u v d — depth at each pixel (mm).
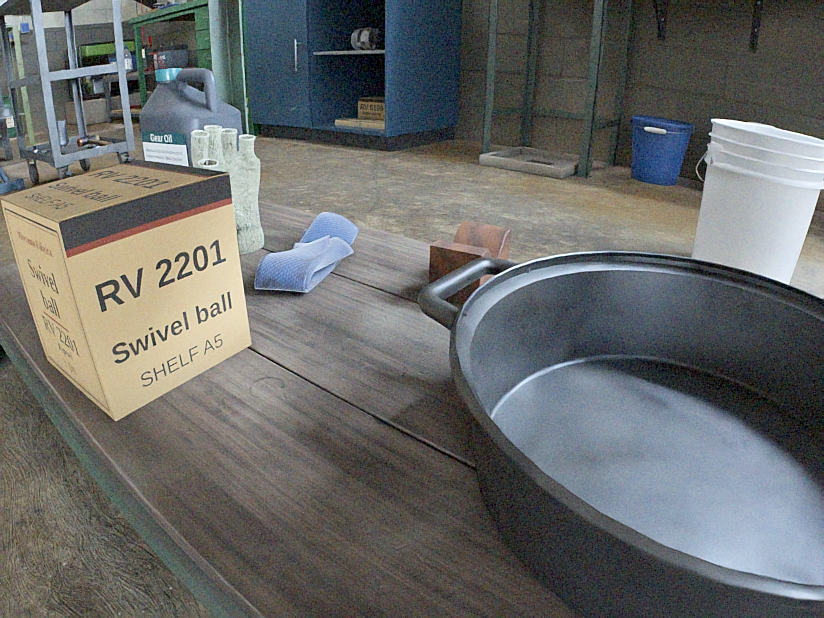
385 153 2477
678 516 336
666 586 211
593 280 498
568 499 220
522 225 1469
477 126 2833
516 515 289
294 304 643
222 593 310
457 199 1711
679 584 205
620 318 515
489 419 268
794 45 1711
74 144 2192
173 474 377
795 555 292
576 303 501
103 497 543
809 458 377
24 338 554
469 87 2769
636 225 1511
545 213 1588
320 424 439
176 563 335
